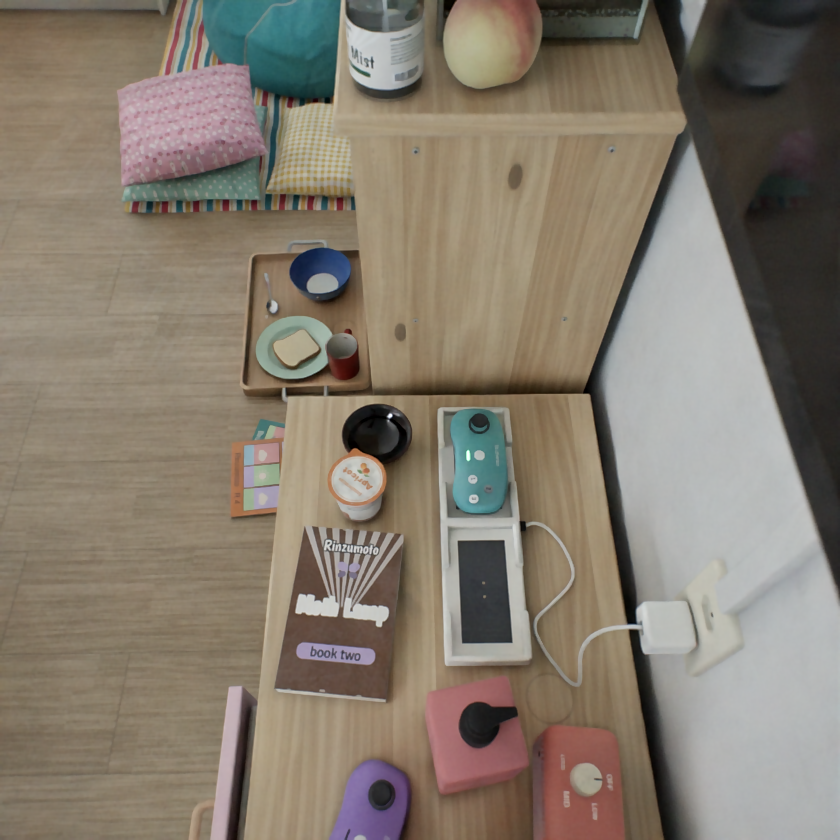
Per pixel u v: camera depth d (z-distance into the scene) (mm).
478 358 939
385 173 682
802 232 264
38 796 1171
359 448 918
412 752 748
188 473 1472
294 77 2000
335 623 795
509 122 630
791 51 272
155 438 1514
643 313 822
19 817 1156
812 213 258
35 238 1811
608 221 738
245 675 1268
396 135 640
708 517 648
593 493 901
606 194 707
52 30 2271
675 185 722
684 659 685
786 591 515
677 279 718
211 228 1832
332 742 752
